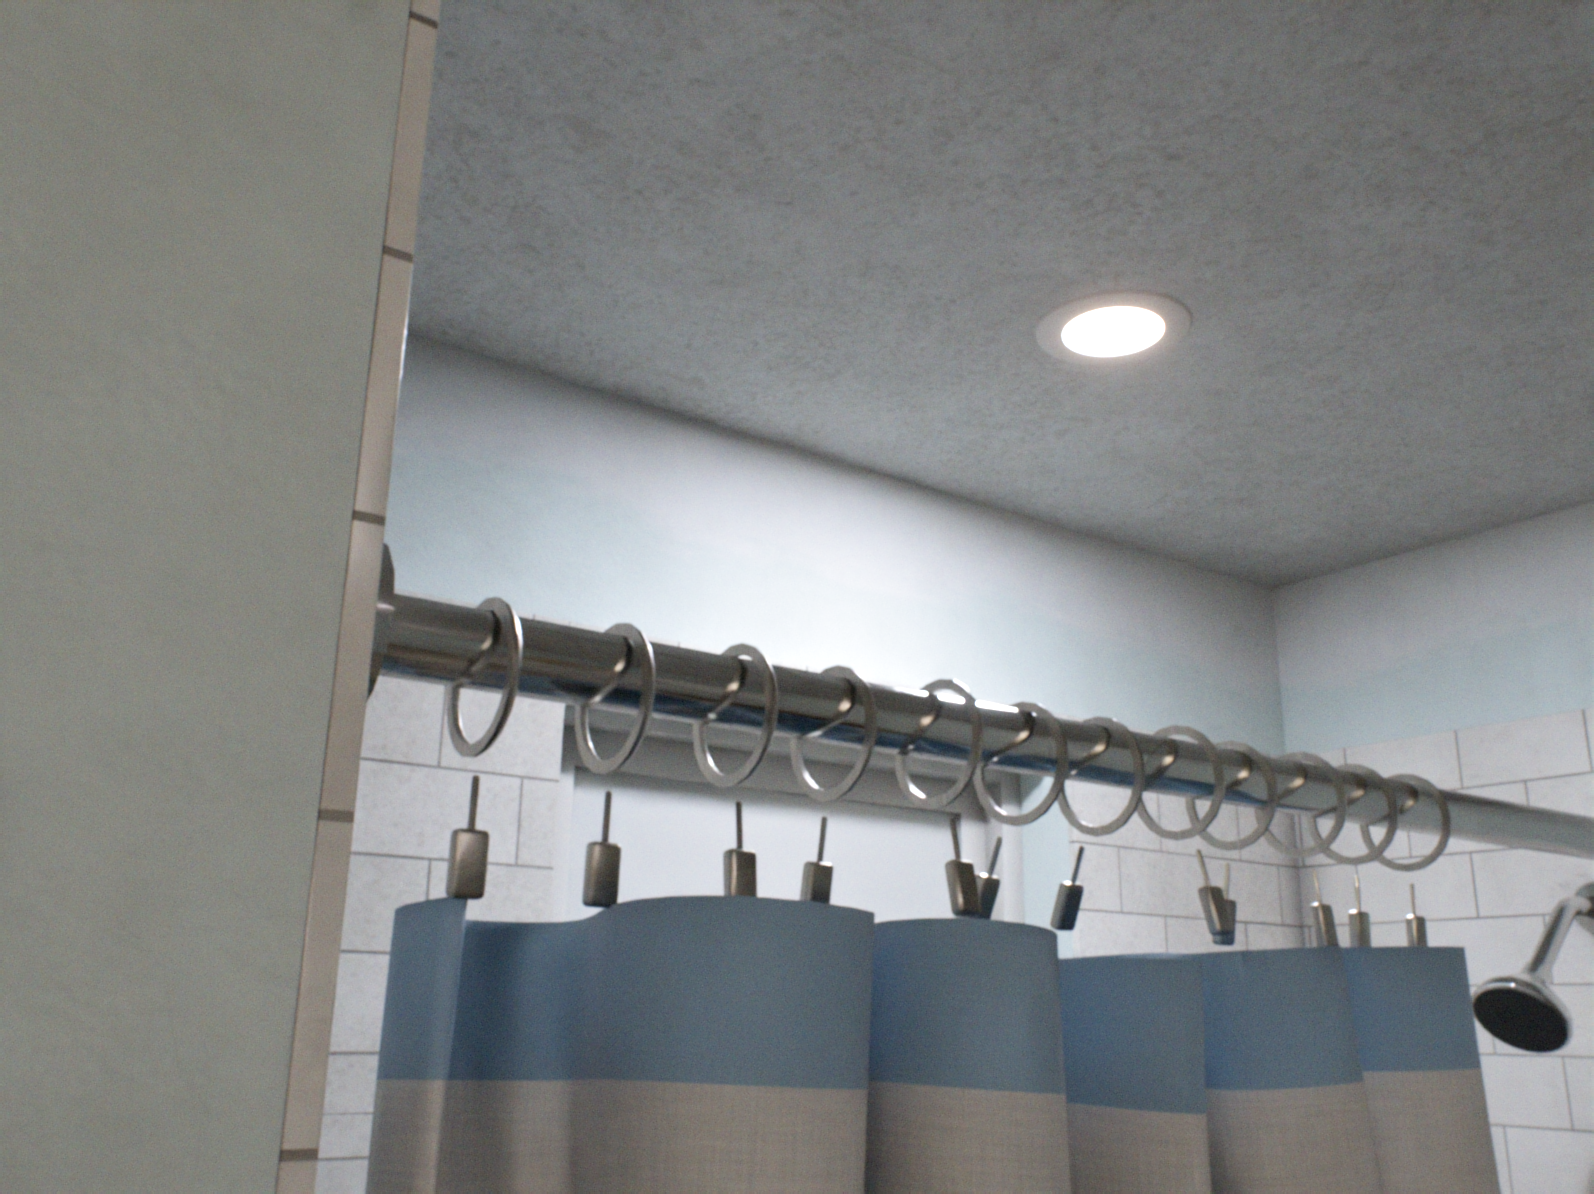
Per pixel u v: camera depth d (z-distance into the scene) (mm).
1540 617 1638
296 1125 312
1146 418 1405
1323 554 1806
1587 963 1518
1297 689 1890
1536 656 1633
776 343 1259
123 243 334
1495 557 1696
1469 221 1054
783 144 972
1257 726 1862
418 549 1207
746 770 452
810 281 1152
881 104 928
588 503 1320
